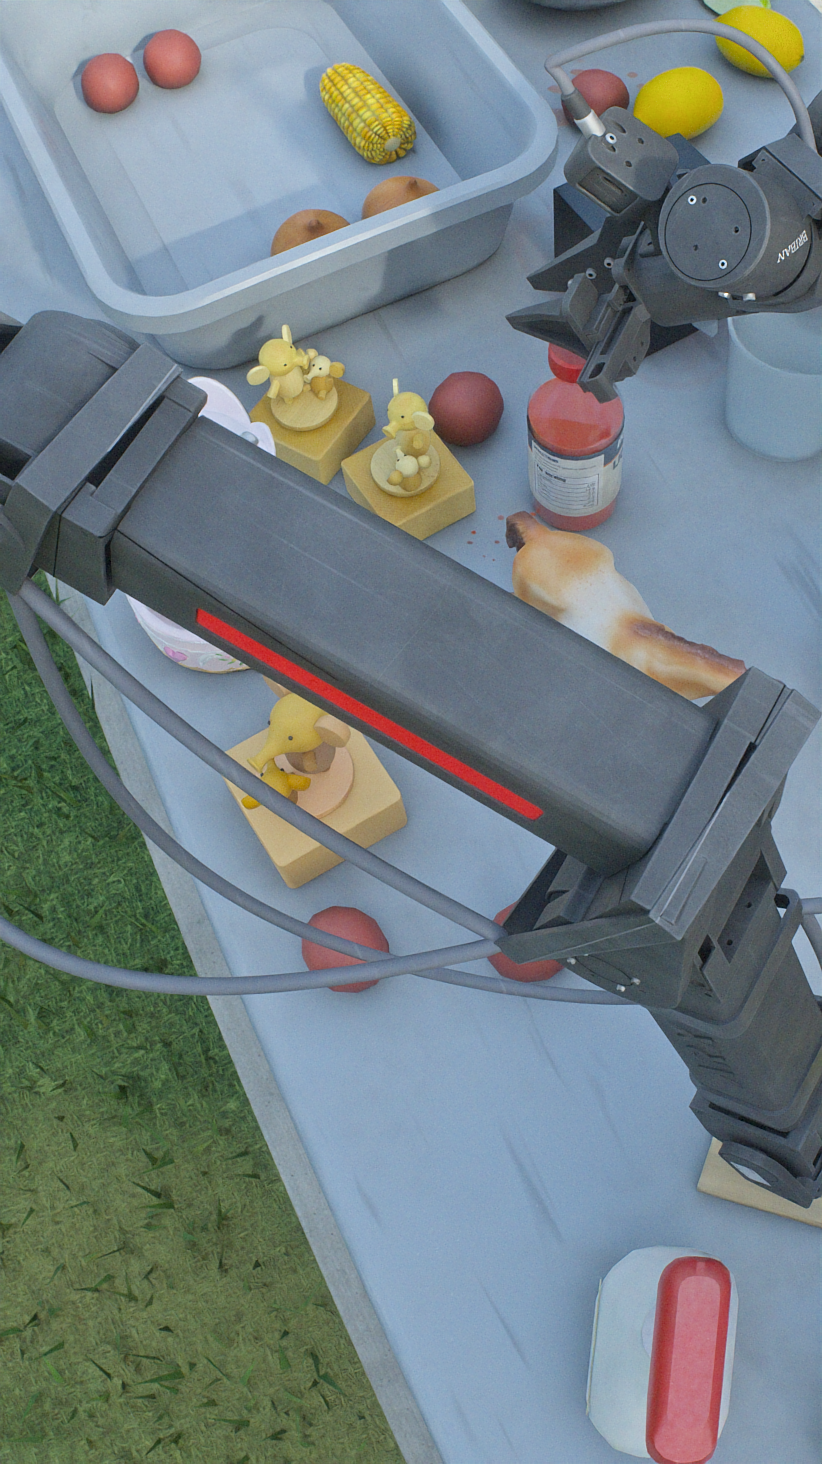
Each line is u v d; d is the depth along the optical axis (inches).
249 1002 35.66
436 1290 32.61
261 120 46.56
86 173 46.13
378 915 36.15
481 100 41.61
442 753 18.30
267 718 38.38
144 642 39.50
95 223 41.64
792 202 27.16
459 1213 33.26
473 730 17.59
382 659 17.59
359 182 45.09
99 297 37.91
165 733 38.43
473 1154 33.76
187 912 67.20
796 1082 26.17
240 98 47.08
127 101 46.81
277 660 18.38
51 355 17.66
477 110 42.11
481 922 21.23
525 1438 31.16
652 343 41.40
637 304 31.43
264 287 37.95
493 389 40.01
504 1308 32.34
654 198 29.00
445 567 18.03
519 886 36.17
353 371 42.43
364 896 36.36
